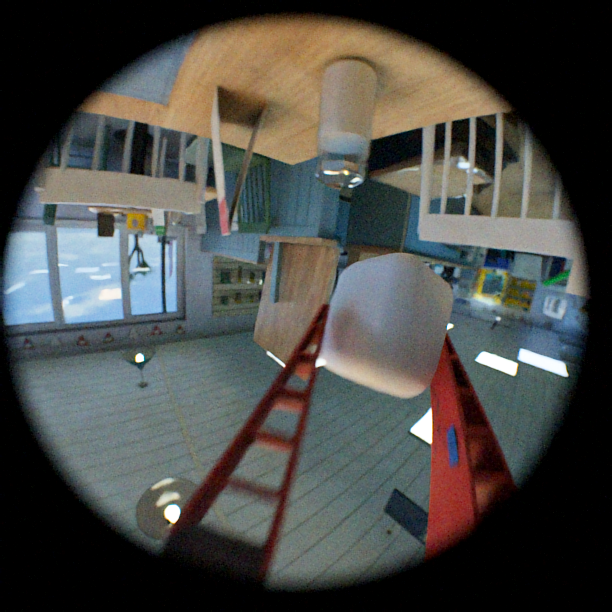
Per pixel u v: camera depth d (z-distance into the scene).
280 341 1.557
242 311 3.432
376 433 1.717
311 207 1.185
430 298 0.086
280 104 0.281
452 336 4.353
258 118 0.323
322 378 2.484
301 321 1.406
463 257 2.612
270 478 1.267
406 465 1.409
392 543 0.905
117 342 2.484
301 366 0.088
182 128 0.359
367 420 1.867
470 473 0.054
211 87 0.244
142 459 1.234
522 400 2.176
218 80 0.230
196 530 0.050
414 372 0.082
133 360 1.911
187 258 2.774
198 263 2.875
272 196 1.475
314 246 1.365
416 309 0.082
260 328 1.770
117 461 1.172
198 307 3.022
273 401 0.078
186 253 2.751
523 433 1.654
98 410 1.537
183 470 1.226
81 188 0.407
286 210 1.364
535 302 6.029
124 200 0.461
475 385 2.509
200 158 0.547
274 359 2.740
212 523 0.951
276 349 1.587
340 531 0.975
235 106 0.290
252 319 3.601
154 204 0.504
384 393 2.285
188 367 2.382
